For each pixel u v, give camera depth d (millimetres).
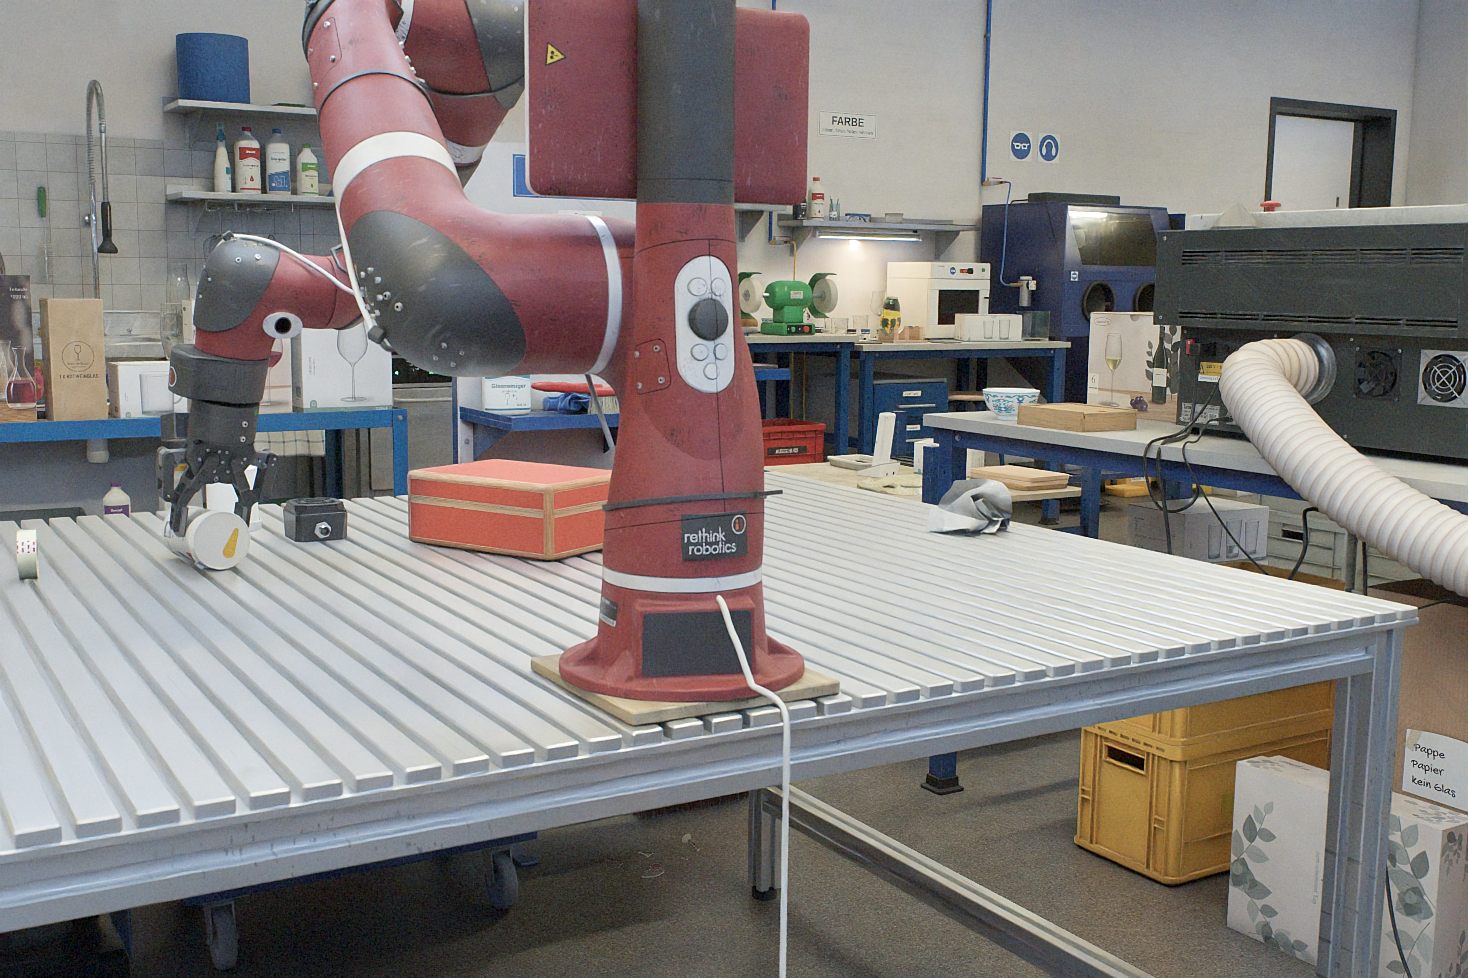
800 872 2933
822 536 2073
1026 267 7328
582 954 2567
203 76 5439
